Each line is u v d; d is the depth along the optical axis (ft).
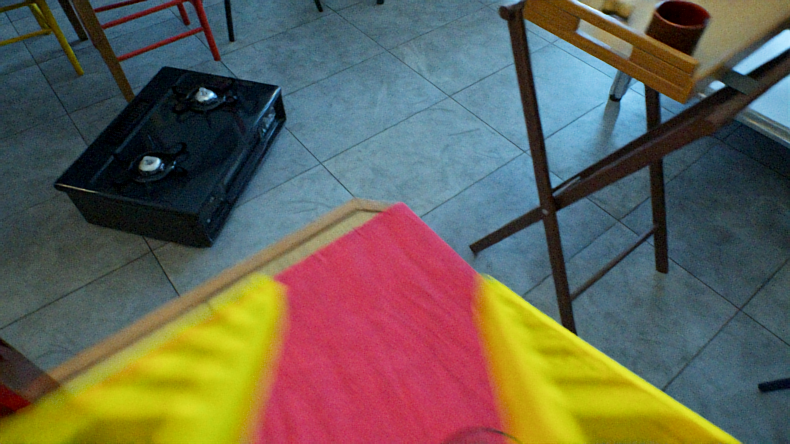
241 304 0.434
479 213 5.451
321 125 6.320
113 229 5.281
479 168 5.871
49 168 5.820
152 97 5.638
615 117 6.451
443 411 1.679
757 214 5.467
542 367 0.349
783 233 5.310
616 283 4.914
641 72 2.558
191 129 5.340
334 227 2.159
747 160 5.978
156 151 5.085
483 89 6.793
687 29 2.434
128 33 7.564
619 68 2.641
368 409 1.681
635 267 5.031
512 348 0.384
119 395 0.324
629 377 0.338
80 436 0.302
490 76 6.973
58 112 6.427
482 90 6.779
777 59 3.251
